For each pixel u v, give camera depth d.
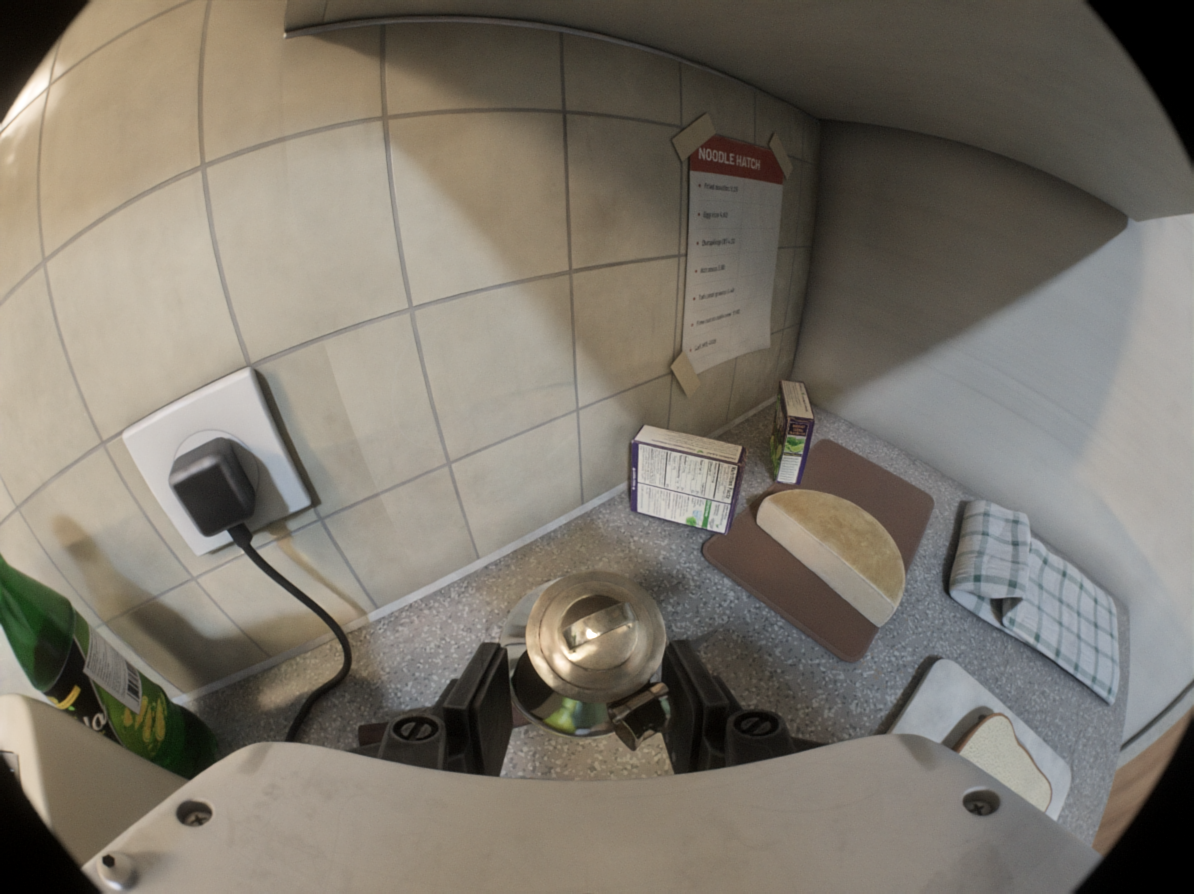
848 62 0.143
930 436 0.368
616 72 0.183
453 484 0.258
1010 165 0.173
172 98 0.061
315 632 0.232
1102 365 0.159
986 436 0.305
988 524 0.255
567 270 0.238
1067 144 0.071
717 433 0.439
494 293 0.216
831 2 0.081
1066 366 0.200
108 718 0.062
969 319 0.286
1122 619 0.122
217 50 0.061
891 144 0.270
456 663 0.235
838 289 0.406
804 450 0.338
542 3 0.120
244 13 0.057
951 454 0.350
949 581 0.248
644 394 0.335
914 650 0.208
